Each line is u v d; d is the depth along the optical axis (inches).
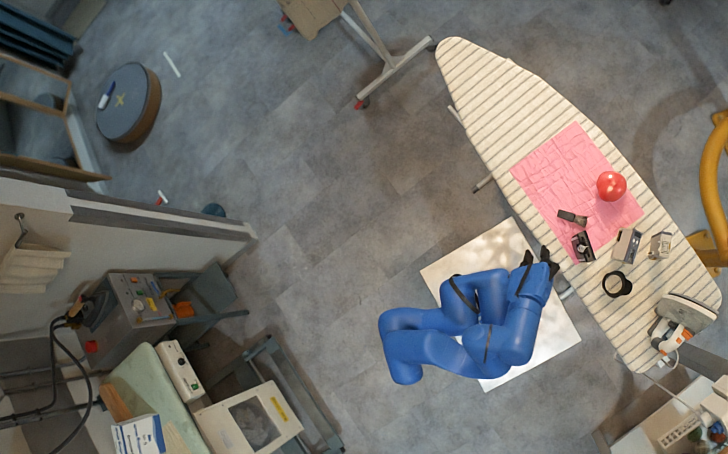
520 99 47.94
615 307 42.65
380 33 92.13
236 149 102.67
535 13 80.49
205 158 105.84
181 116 110.14
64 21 139.63
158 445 59.69
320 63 96.67
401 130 88.81
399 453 83.54
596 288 43.58
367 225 89.79
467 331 35.17
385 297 87.31
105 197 60.56
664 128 70.38
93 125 124.12
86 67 129.33
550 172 46.22
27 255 46.84
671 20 70.06
